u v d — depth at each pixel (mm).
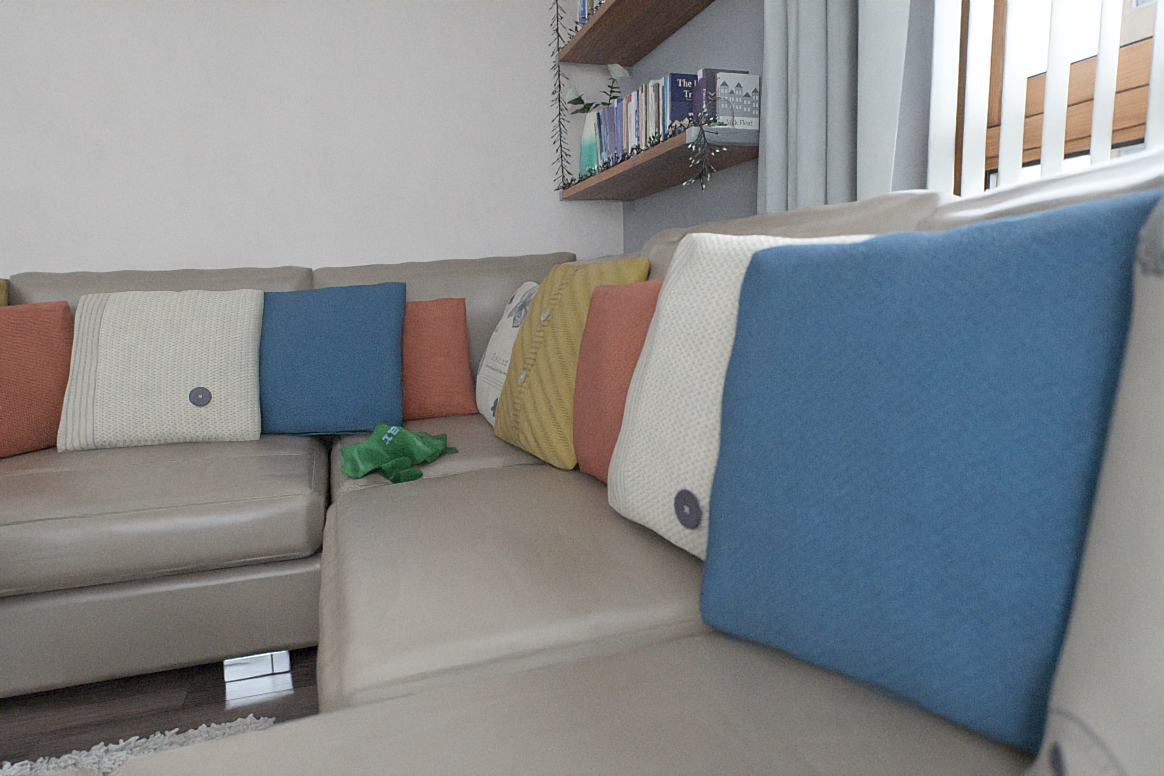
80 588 1485
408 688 777
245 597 1565
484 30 2632
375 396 1998
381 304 2086
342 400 1991
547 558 1021
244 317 2035
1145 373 457
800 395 674
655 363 1037
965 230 620
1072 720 461
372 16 2515
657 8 2148
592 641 844
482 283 2378
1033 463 519
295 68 2461
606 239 2858
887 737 582
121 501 1477
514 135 2706
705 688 667
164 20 2334
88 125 2304
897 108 1289
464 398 2189
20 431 1851
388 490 1465
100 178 2329
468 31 2616
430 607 899
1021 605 517
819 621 641
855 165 1509
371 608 915
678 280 1056
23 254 2290
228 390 1925
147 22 2321
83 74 2286
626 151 2265
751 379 737
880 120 1306
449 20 2592
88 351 1907
